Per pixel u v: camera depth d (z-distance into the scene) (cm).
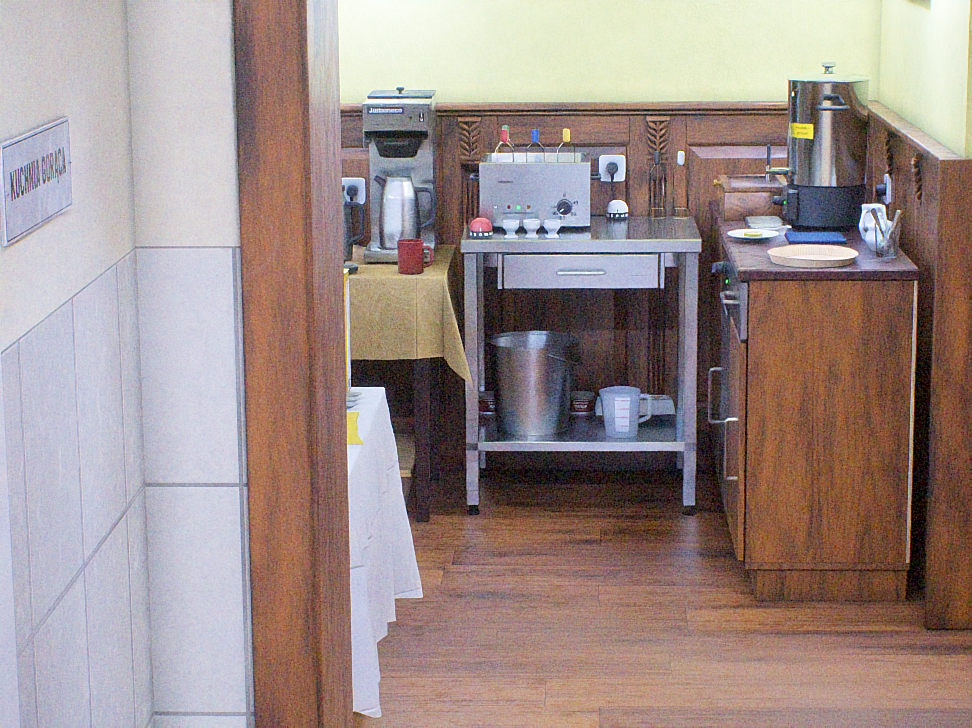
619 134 732.5
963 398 576.1
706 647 576.3
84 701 209.1
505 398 705.2
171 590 240.7
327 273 246.7
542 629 591.6
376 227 715.4
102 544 217.0
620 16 728.1
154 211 232.8
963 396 576.0
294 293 232.5
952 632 586.3
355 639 443.8
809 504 607.0
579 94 733.5
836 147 652.4
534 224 686.3
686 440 695.1
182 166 231.8
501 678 554.7
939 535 583.4
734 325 624.2
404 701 539.3
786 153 732.0
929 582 585.9
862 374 599.5
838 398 601.1
